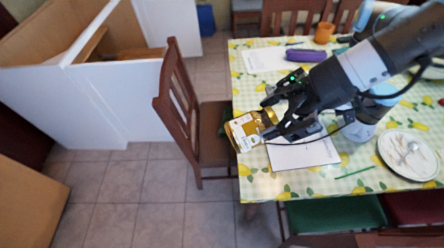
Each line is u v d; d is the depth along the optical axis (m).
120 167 1.505
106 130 1.366
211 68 2.146
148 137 1.440
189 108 1.076
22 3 1.418
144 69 0.925
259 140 0.364
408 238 0.374
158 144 1.611
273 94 0.381
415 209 0.784
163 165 1.497
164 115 0.674
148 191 1.381
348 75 0.256
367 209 0.802
